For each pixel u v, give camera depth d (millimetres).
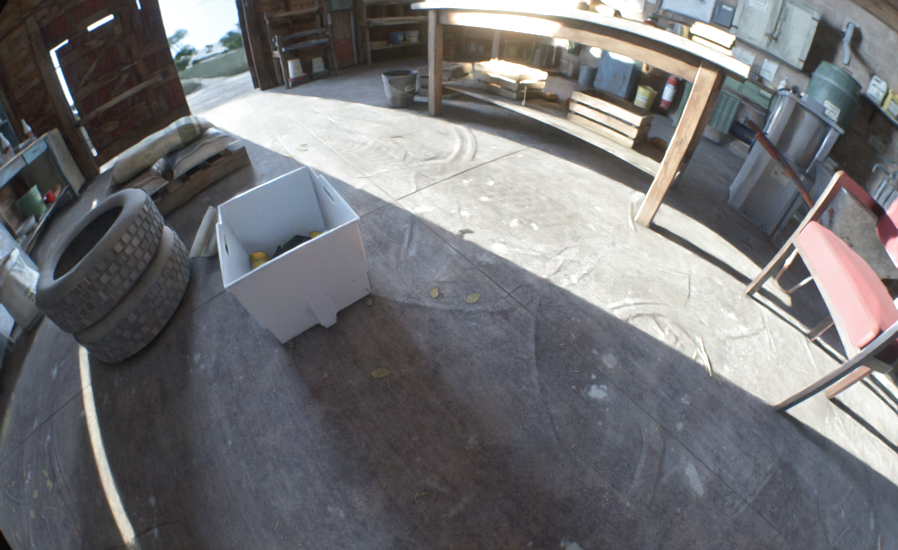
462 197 1182
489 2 1008
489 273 910
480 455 559
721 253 1045
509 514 471
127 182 946
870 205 348
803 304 840
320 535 413
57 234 1044
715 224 1205
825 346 667
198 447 482
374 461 538
